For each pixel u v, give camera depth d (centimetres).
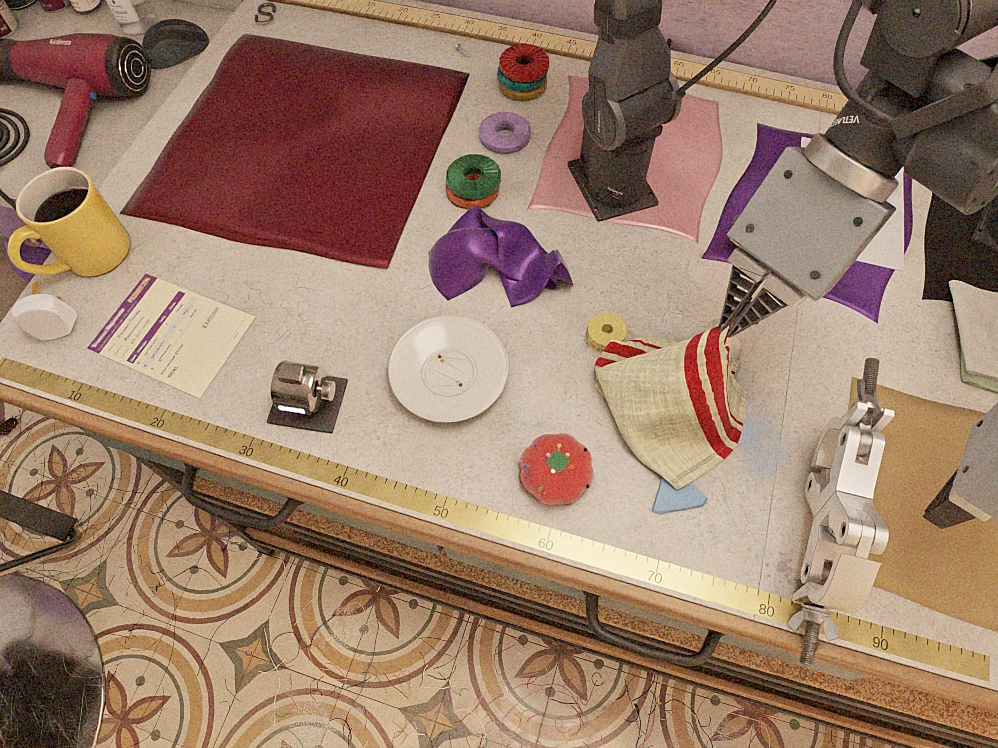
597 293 74.7
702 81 89.1
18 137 97.2
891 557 61.4
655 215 79.6
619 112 66.7
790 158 47.8
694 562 61.5
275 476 65.5
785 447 66.4
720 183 81.8
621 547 62.2
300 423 67.6
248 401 69.1
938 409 67.9
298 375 63.0
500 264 74.0
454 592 130.4
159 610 144.4
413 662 139.6
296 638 141.8
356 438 67.2
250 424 68.0
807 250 48.7
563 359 71.0
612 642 67.2
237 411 68.6
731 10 87.5
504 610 128.8
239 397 69.3
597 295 74.6
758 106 87.8
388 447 66.8
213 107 87.9
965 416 67.4
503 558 62.0
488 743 132.6
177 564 148.8
